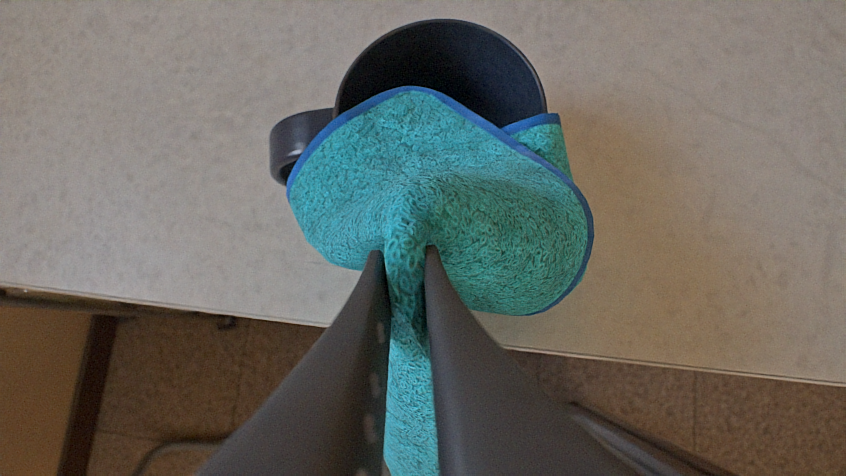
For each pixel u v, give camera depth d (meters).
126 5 0.311
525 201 0.134
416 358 0.106
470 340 0.066
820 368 0.235
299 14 0.299
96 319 0.981
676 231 0.254
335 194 0.182
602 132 0.269
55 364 0.898
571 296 0.252
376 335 0.078
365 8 0.296
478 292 0.138
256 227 0.273
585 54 0.279
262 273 0.267
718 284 0.247
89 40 0.308
